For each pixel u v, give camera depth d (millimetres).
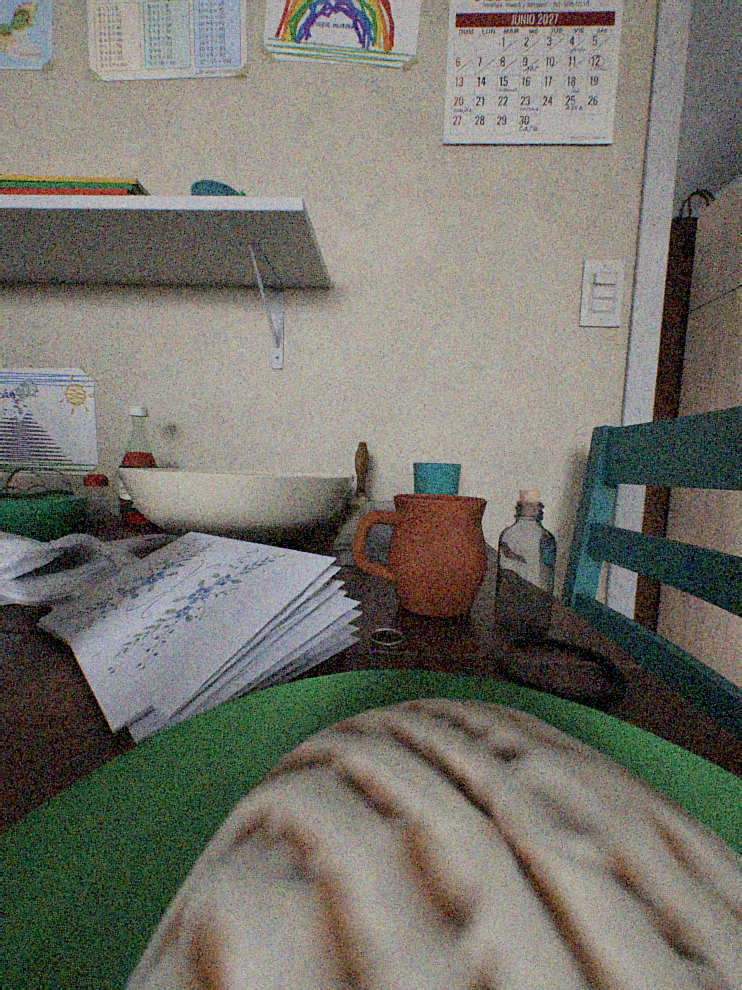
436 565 263
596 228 671
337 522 734
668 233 655
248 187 692
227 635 185
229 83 679
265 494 400
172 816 103
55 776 129
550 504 713
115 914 84
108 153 699
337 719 143
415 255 688
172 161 694
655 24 641
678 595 1659
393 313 698
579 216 670
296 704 146
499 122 659
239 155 688
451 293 691
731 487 353
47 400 740
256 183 691
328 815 55
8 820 113
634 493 693
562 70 648
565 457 704
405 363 704
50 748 142
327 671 203
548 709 148
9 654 208
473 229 680
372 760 64
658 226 655
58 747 142
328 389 714
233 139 687
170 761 116
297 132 681
